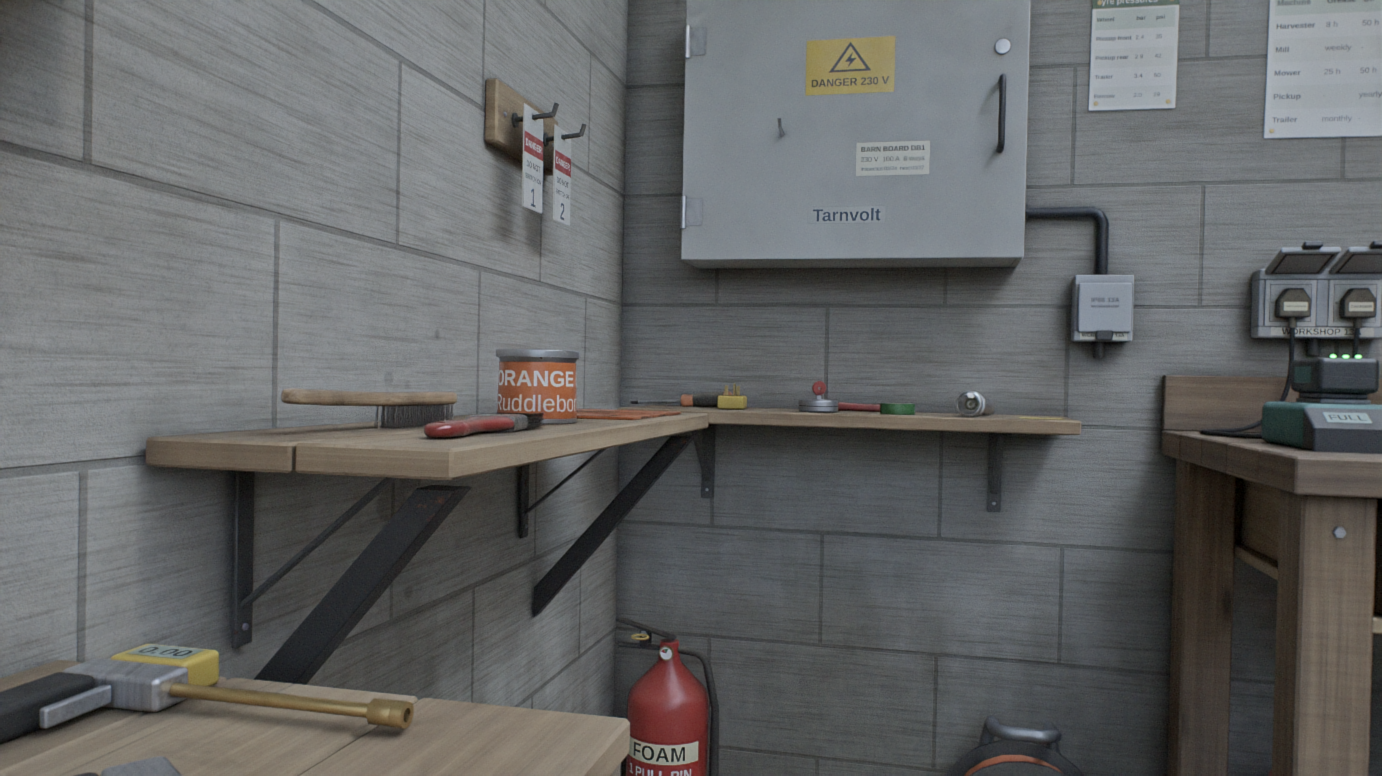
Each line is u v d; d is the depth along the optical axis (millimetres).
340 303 1075
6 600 691
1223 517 1699
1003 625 1894
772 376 1991
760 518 2000
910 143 1782
